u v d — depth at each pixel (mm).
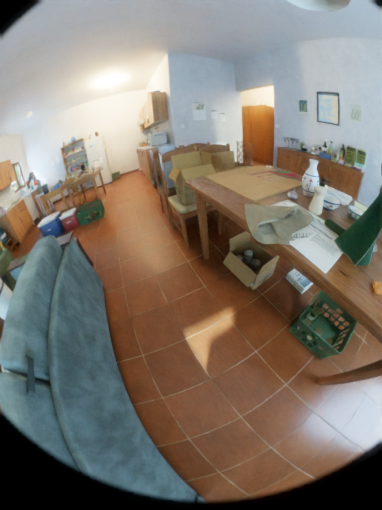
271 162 4876
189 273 1310
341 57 590
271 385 485
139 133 4431
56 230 1852
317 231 499
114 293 1112
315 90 1357
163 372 609
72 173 3730
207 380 572
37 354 152
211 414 369
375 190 1221
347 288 278
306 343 637
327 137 1650
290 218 570
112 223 2108
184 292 1147
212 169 1286
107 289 1140
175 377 586
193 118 2747
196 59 1952
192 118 2741
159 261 1443
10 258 727
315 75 1172
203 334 849
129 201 2744
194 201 1398
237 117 3190
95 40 583
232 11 528
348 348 491
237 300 1056
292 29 632
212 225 1895
